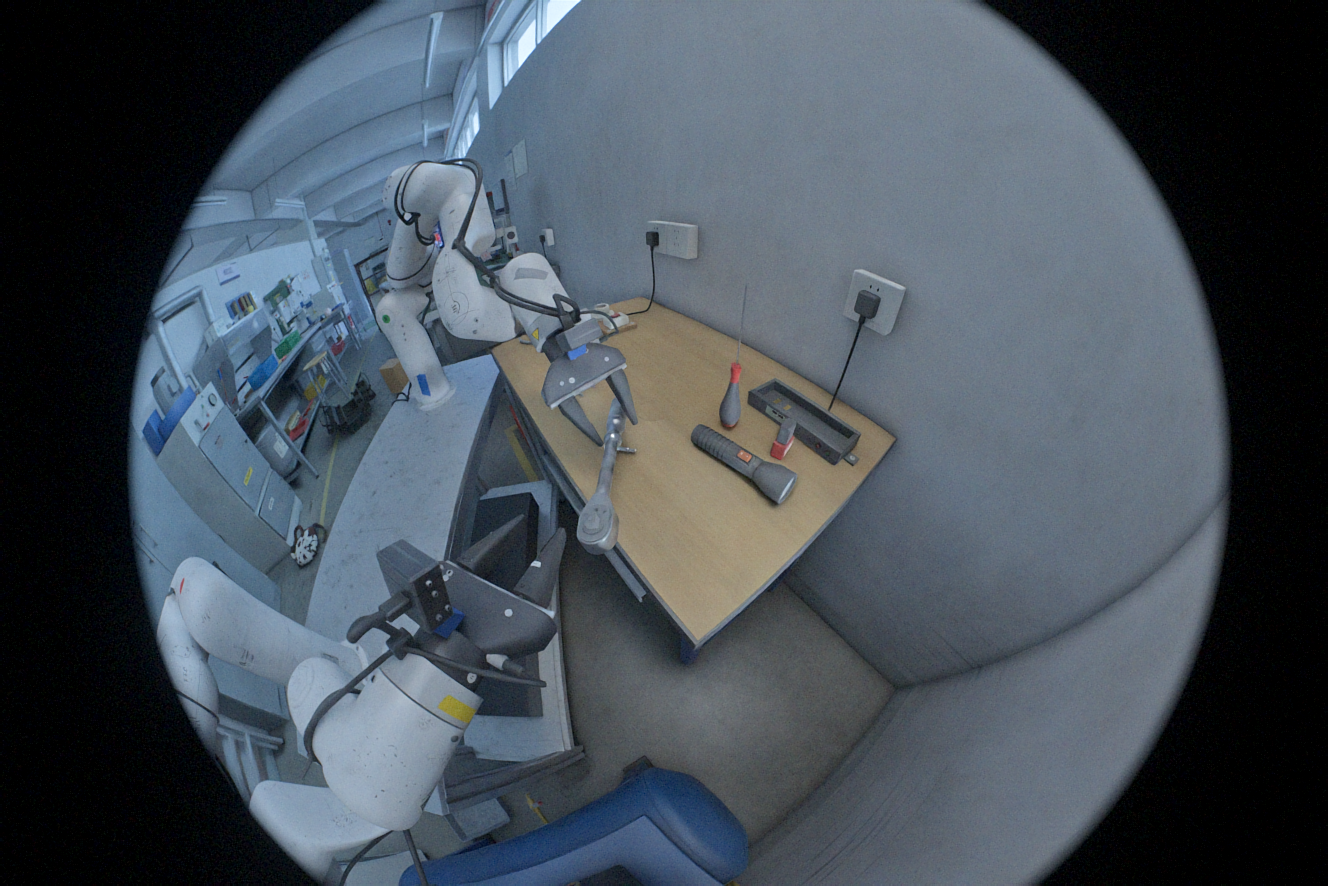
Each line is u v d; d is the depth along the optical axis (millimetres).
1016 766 154
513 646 175
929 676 658
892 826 264
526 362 691
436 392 657
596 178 803
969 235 250
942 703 517
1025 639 361
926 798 271
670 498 435
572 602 1083
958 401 394
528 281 339
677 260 763
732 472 467
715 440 464
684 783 458
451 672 143
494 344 1642
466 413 643
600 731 780
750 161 440
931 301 357
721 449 457
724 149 457
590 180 831
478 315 319
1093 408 186
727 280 675
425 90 1107
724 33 233
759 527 404
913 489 541
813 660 933
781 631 1014
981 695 400
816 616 1043
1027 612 356
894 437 526
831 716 790
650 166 621
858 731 737
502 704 626
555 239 1278
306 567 973
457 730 125
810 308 550
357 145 1145
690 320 830
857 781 510
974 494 424
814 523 407
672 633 1019
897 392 487
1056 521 283
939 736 416
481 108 1148
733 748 748
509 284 341
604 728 788
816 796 574
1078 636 219
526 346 750
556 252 1341
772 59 243
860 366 527
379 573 370
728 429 529
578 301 1412
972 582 474
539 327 355
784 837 458
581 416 394
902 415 499
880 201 326
